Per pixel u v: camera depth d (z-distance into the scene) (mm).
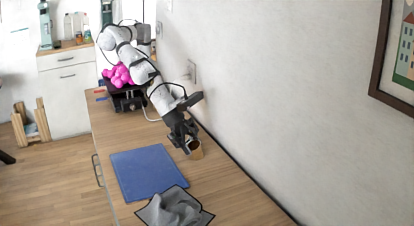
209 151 1166
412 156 512
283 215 878
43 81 2324
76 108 2601
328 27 639
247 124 1019
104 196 2058
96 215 1871
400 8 469
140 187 936
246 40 929
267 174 970
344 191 686
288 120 827
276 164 915
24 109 2599
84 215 1849
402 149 531
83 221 1796
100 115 1365
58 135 2583
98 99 1402
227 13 996
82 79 2537
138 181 962
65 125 2593
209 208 890
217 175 1037
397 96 515
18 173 2102
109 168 1016
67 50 2355
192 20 1256
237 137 1097
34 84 2619
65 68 2406
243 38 941
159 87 1062
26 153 2379
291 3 723
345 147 663
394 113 536
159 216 796
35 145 2505
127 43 1129
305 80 739
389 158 561
